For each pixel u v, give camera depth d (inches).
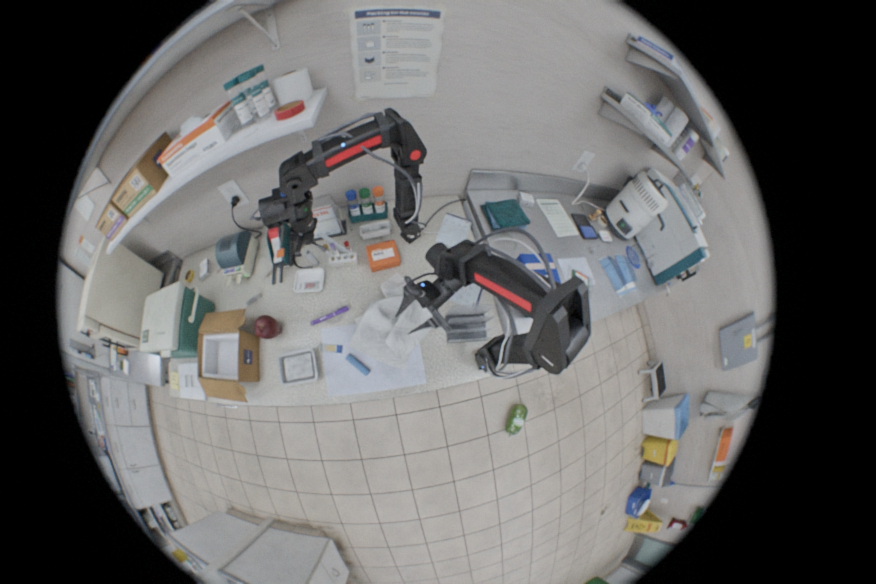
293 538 27.77
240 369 18.47
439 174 28.47
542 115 18.58
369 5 5.76
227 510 28.86
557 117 18.45
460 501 42.31
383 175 27.00
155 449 28.07
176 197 16.04
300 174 12.62
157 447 30.06
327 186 26.46
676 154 11.06
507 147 24.29
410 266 27.95
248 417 46.66
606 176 28.48
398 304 25.00
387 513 40.20
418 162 16.20
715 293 22.43
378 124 12.50
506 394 53.83
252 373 20.56
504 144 23.78
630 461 41.53
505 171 28.40
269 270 26.91
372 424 49.91
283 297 25.68
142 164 5.32
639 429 46.52
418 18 7.76
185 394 18.50
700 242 15.28
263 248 28.13
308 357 22.47
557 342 8.91
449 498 42.71
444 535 37.35
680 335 40.66
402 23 8.20
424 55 11.90
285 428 47.18
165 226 18.71
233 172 18.38
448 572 29.79
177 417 40.34
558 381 55.12
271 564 13.64
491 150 24.82
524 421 47.64
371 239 29.13
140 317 16.32
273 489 38.95
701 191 20.17
